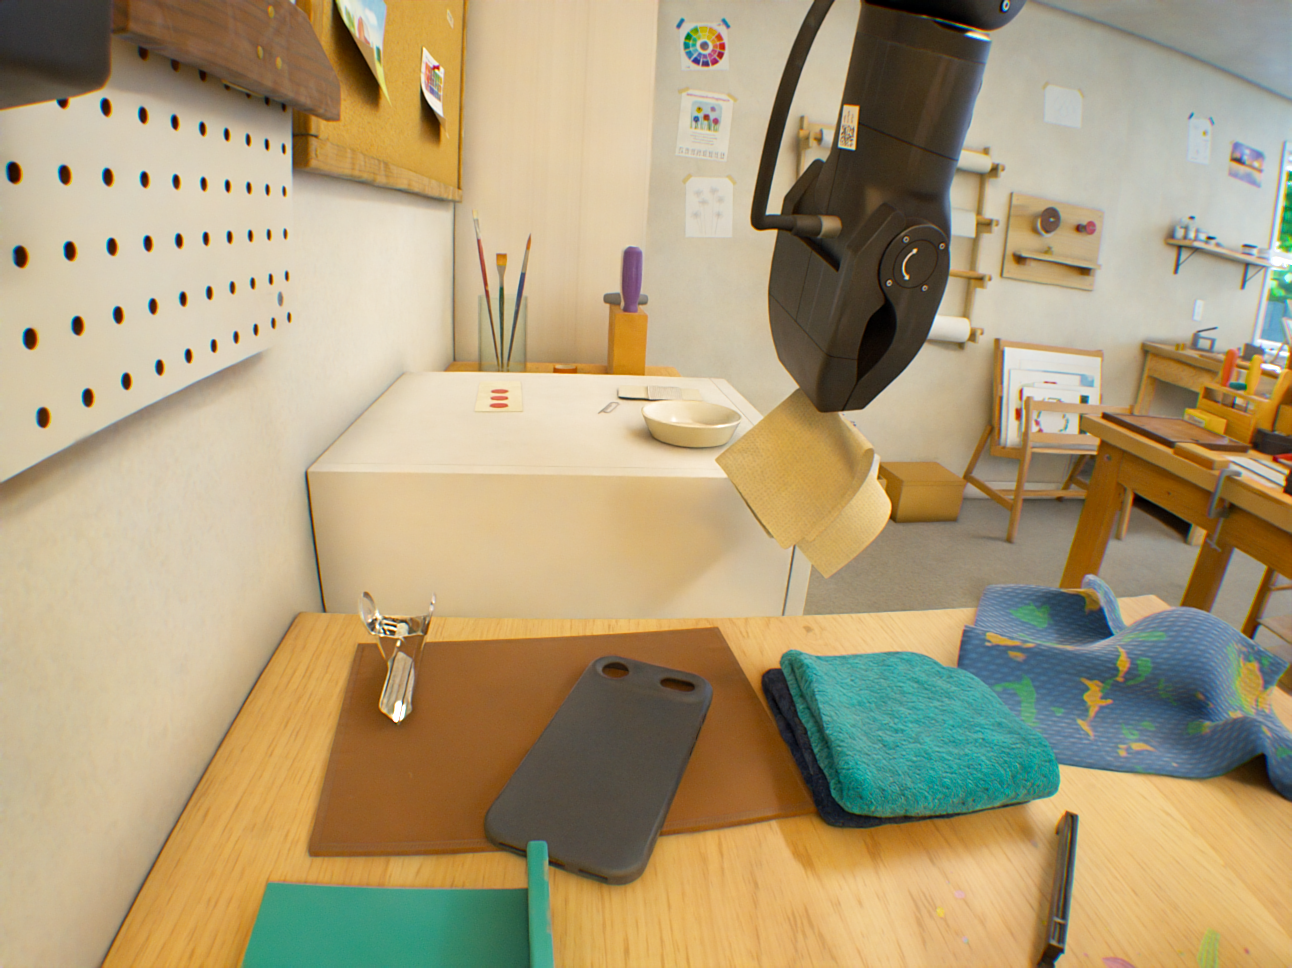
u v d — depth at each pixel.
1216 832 0.283
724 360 2.991
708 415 0.645
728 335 2.954
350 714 0.370
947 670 0.388
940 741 0.327
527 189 1.154
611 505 0.524
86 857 0.213
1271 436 1.269
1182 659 0.367
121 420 0.258
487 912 0.248
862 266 0.314
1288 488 0.984
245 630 0.387
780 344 0.406
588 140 1.132
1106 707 0.388
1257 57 2.314
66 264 0.186
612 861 0.278
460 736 0.362
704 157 2.683
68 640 0.220
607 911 0.266
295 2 0.377
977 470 3.286
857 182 0.311
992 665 0.420
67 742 0.213
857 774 0.301
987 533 2.910
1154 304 3.049
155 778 0.273
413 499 0.509
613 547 0.536
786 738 0.369
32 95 0.108
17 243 0.161
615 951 0.248
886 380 0.375
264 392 0.416
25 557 0.197
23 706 0.190
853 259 0.312
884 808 0.294
